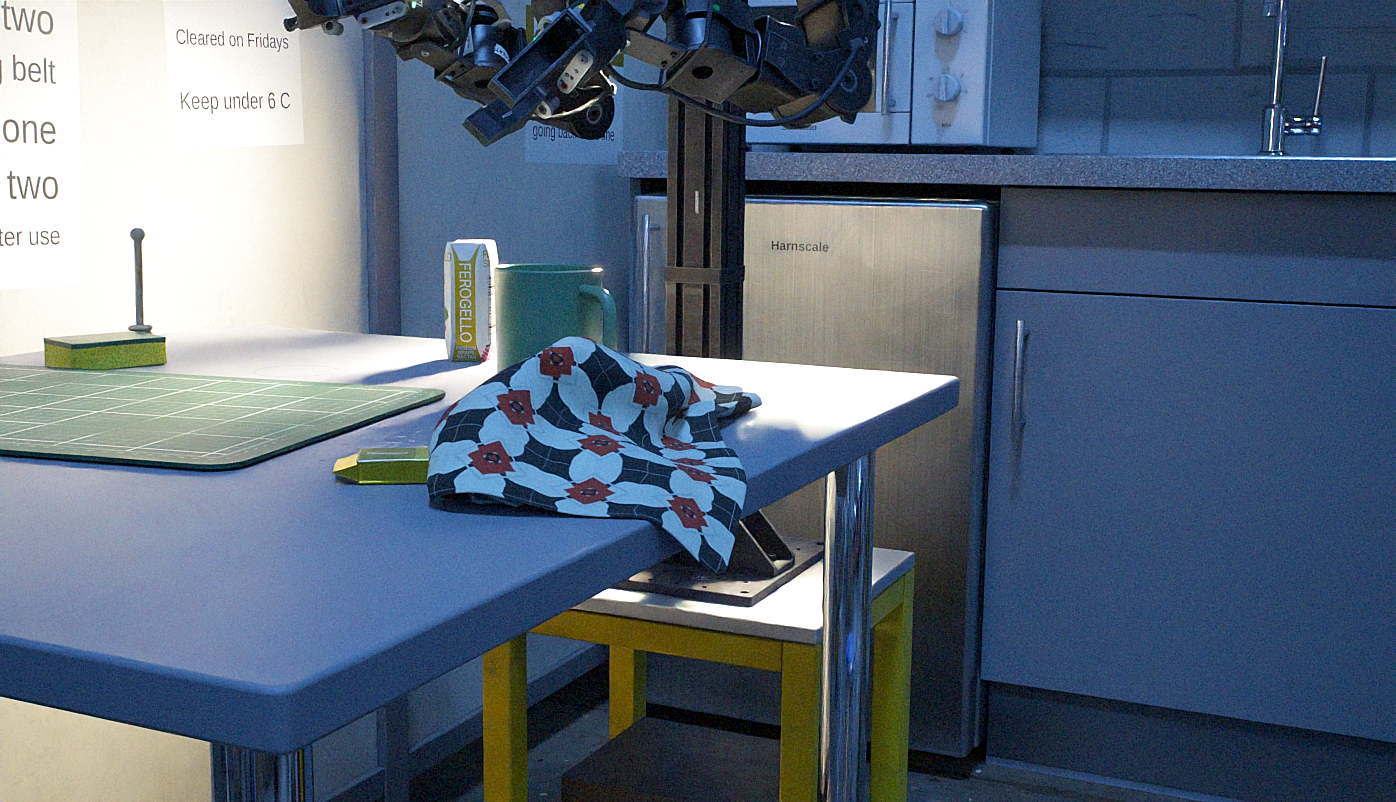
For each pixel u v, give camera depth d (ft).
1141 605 7.106
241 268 5.622
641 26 4.248
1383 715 6.727
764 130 8.116
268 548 2.331
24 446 3.014
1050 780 7.540
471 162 6.918
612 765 5.556
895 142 7.828
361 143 6.197
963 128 7.673
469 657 2.066
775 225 7.473
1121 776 7.469
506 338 3.803
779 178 7.432
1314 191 6.833
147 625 1.951
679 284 5.242
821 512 7.572
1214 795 7.288
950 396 4.126
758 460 3.038
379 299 6.306
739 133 5.233
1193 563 6.982
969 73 7.624
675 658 8.027
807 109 4.479
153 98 5.173
